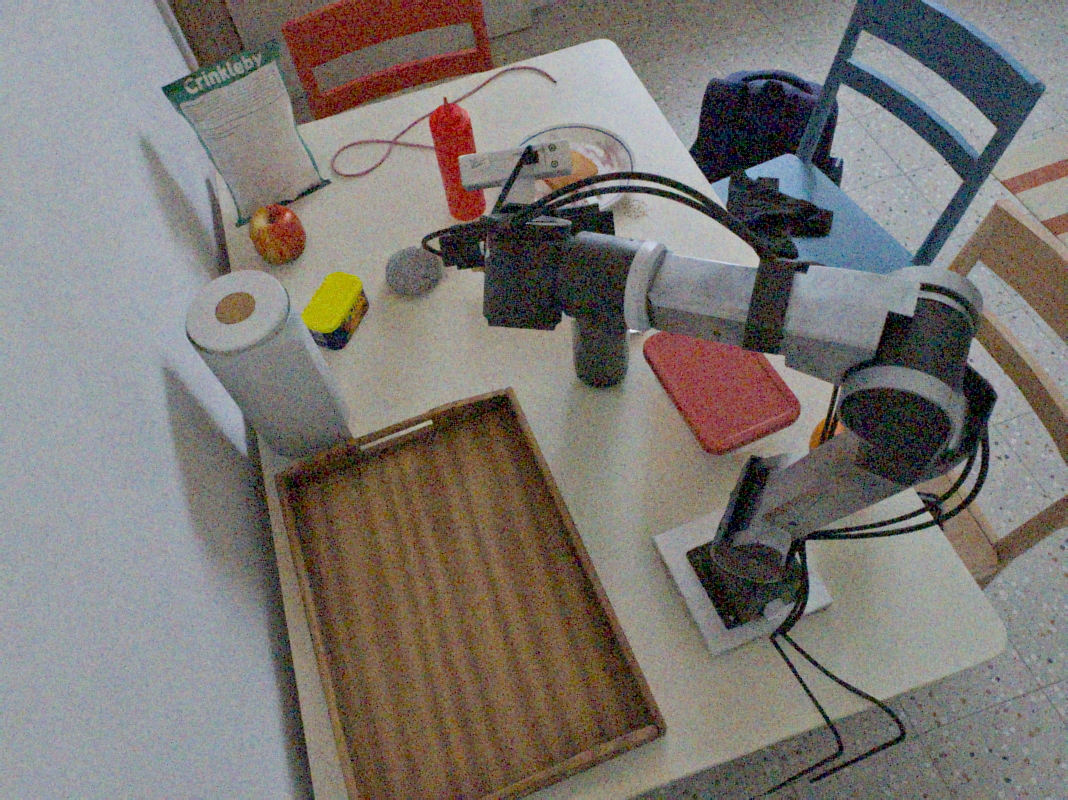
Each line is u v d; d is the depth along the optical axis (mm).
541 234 509
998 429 1696
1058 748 1369
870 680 759
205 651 658
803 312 445
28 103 664
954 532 1131
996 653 761
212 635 684
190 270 991
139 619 563
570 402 957
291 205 1188
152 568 610
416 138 1241
